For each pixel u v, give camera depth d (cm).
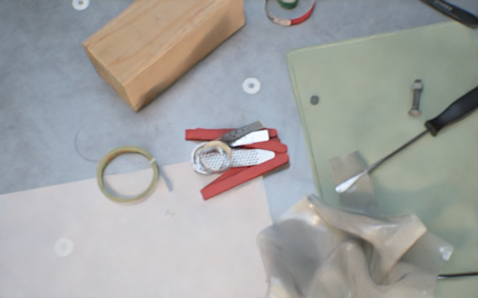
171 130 95.0
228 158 91.6
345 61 97.5
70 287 88.1
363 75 96.7
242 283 87.8
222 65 98.0
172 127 95.1
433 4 99.6
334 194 91.2
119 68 88.3
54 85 97.6
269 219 90.4
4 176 93.4
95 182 92.7
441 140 93.3
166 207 91.3
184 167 93.0
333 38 99.0
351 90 96.0
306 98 95.8
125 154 94.0
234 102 96.1
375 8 100.4
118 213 91.2
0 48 99.8
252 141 92.0
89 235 90.3
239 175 90.5
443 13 99.5
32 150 94.5
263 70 97.6
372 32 99.2
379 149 93.1
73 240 90.1
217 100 96.3
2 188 92.8
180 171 92.9
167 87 97.1
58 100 96.9
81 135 95.0
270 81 97.0
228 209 91.0
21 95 97.3
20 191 92.5
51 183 92.9
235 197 91.5
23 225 91.0
